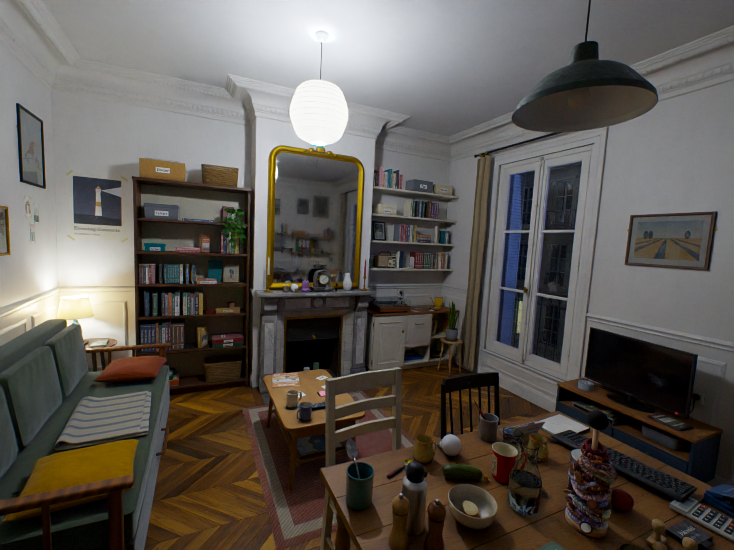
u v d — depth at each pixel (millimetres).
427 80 2968
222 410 3176
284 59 2735
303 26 2300
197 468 2373
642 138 2755
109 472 1494
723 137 2329
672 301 2579
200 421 2971
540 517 1094
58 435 1912
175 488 2177
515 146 3864
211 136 3576
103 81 3115
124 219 3338
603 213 3021
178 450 2559
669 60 2418
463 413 3346
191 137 3501
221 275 3641
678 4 1934
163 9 2194
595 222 3059
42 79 2819
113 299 3372
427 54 2564
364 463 1153
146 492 1748
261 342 3529
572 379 3263
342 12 2140
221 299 3755
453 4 2022
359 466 1155
